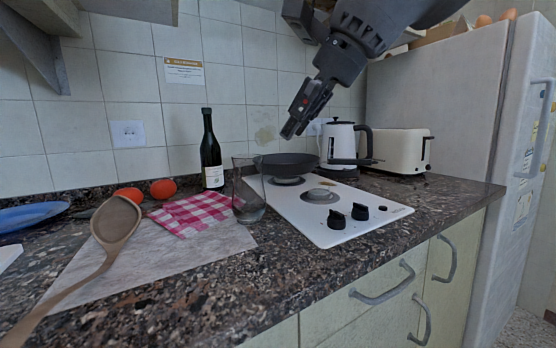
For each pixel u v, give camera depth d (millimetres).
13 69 504
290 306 247
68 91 555
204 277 282
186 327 212
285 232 393
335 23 269
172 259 320
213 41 715
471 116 701
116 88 607
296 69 892
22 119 524
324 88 295
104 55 583
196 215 448
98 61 579
